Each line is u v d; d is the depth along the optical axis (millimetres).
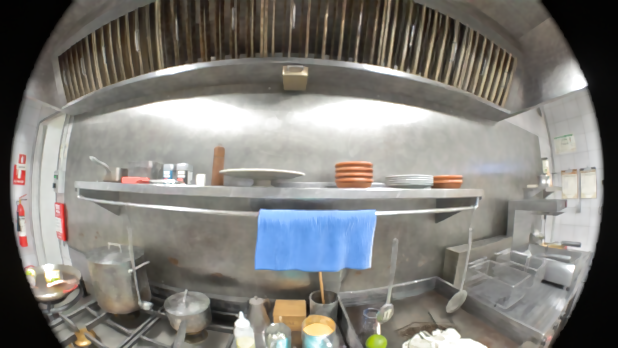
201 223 763
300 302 703
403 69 747
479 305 487
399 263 817
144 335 404
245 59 655
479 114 897
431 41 606
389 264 813
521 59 550
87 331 251
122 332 385
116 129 744
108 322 361
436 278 809
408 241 826
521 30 456
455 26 542
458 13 494
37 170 677
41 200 718
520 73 612
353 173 594
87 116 721
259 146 802
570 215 751
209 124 790
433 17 538
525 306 376
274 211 499
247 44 640
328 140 825
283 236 483
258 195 496
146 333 418
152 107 770
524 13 334
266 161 801
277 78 785
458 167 875
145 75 618
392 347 462
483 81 688
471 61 635
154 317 520
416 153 855
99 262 405
